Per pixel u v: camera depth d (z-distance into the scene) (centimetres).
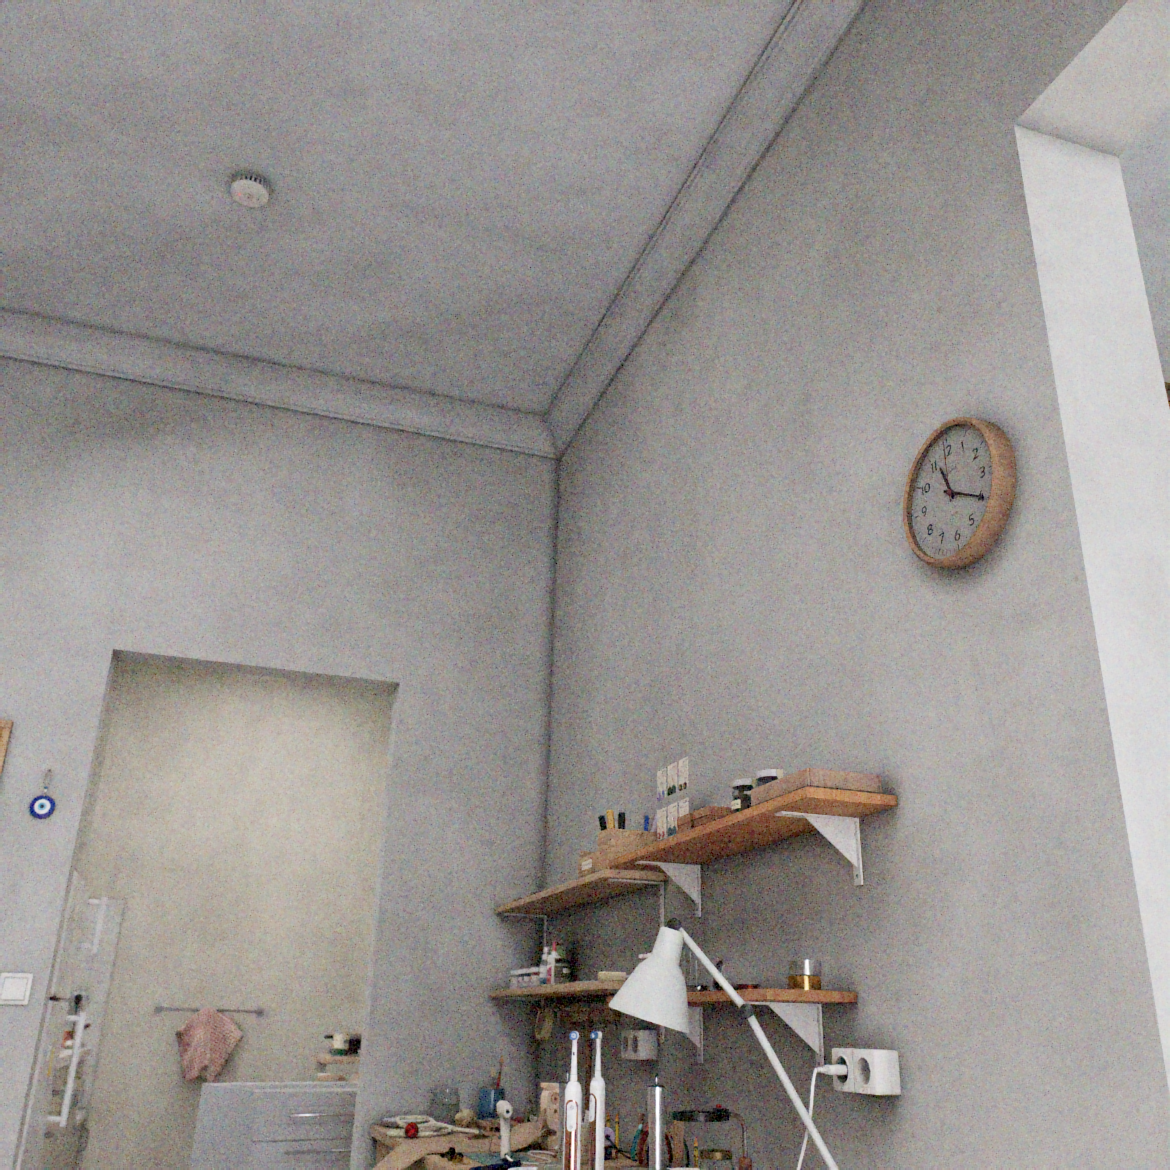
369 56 261.5
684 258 310.8
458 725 369.4
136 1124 555.4
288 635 360.9
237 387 383.1
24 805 317.8
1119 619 145.7
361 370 387.3
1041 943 144.7
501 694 378.3
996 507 162.3
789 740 217.0
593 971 303.6
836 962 190.0
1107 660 142.4
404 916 342.0
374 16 251.0
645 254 324.1
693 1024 235.3
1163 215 305.9
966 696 166.7
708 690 257.3
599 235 318.7
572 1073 178.2
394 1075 325.3
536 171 295.4
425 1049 330.6
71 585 343.7
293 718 652.3
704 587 268.2
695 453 286.4
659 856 236.7
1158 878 132.8
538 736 377.4
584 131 281.8
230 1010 581.2
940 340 186.9
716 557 263.9
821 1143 163.8
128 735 618.5
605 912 301.3
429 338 368.4
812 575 217.7
